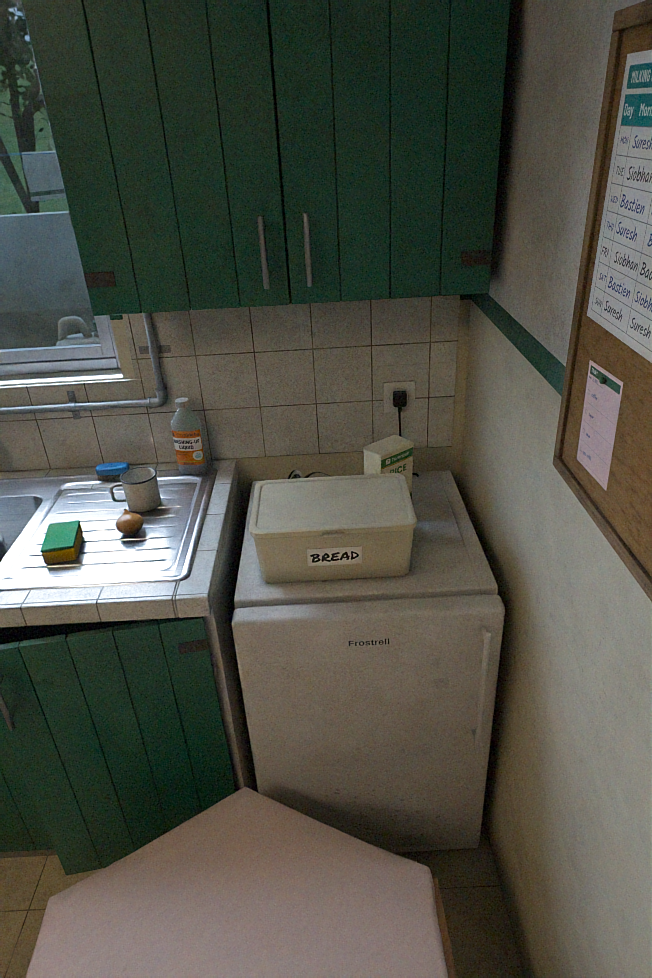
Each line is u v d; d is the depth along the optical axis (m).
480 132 1.146
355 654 1.325
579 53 0.889
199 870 1.254
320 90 1.109
